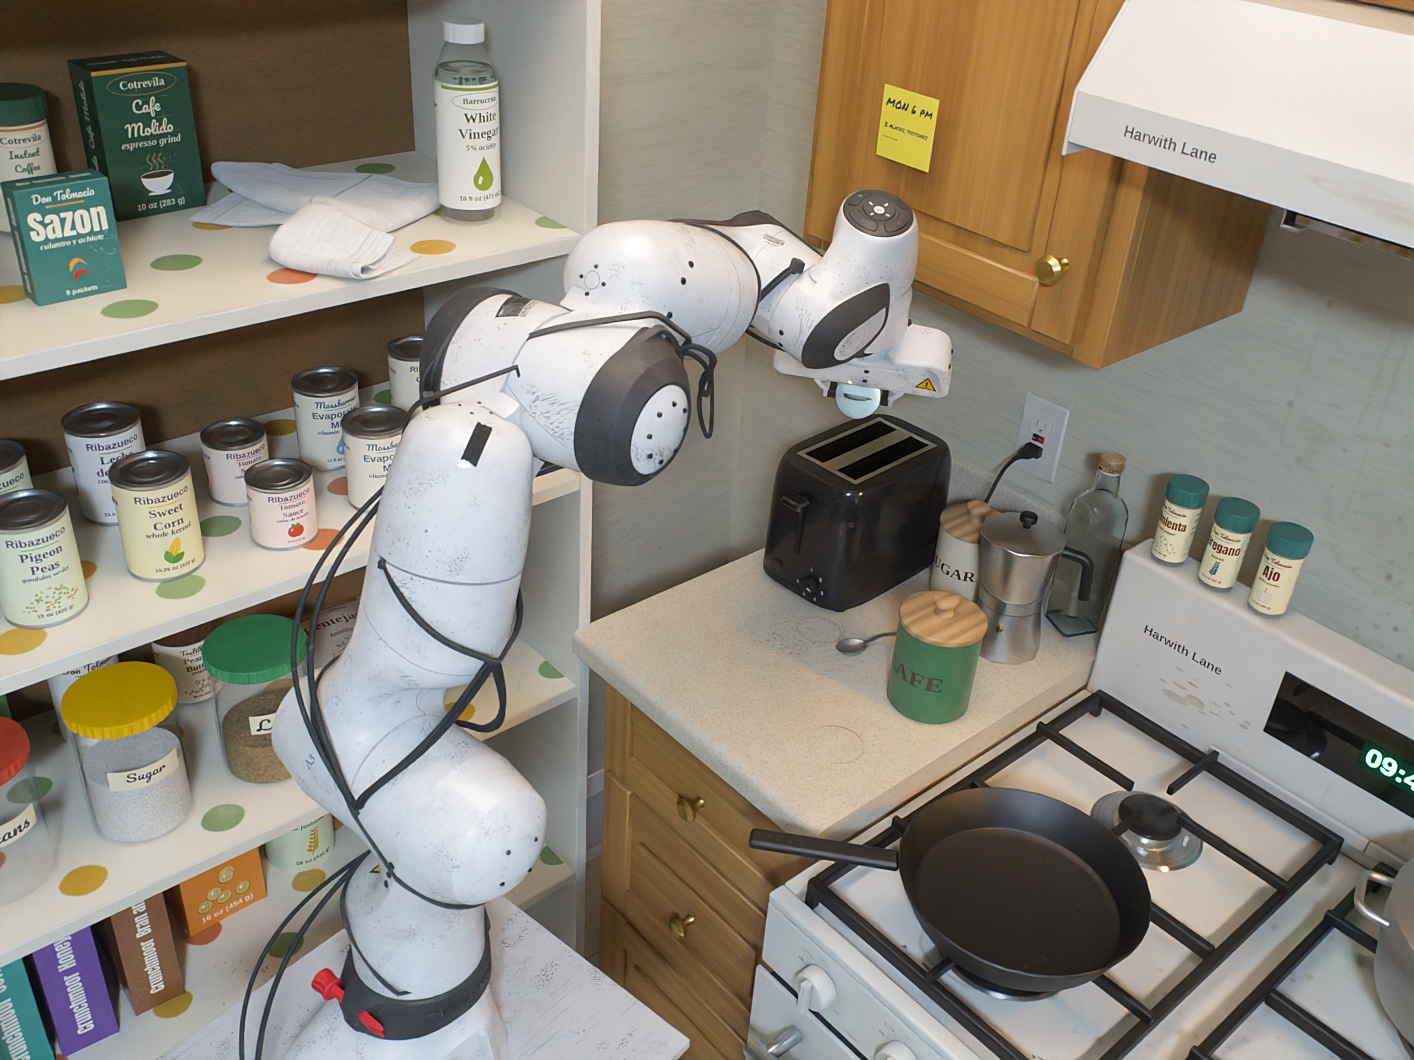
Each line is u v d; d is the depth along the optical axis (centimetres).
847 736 153.0
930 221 145.2
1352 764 144.5
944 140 139.4
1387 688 139.2
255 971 108.5
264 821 147.8
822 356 126.3
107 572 132.2
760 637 168.3
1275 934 138.2
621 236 97.1
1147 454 169.0
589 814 249.6
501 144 146.0
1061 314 134.8
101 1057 159.8
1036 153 131.3
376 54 152.1
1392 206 94.1
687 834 167.7
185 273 122.9
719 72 192.3
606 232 97.7
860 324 125.1
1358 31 97.6
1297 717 147.9
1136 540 174.4
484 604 92.0
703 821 164.7
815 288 124.5
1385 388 143.3
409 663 91.9
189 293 119.1
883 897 138.8
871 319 126.6
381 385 171.8
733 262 105.2
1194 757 157.0
